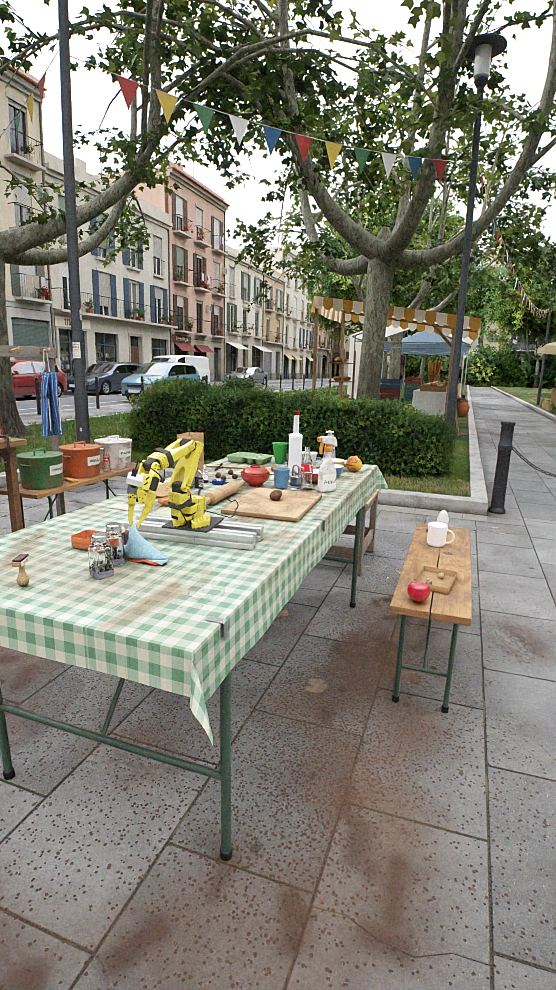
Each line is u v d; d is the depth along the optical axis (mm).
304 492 2019
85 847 1300
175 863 1268
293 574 1433
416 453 5352
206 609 1060
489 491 5483
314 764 1615
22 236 6958
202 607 1068
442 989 1002
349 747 1694
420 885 1225
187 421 6120
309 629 2469
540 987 1003
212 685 989
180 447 1361
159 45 6671
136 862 1265
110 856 1278
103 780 1523
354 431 5515
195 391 6111
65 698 1898
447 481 5221
